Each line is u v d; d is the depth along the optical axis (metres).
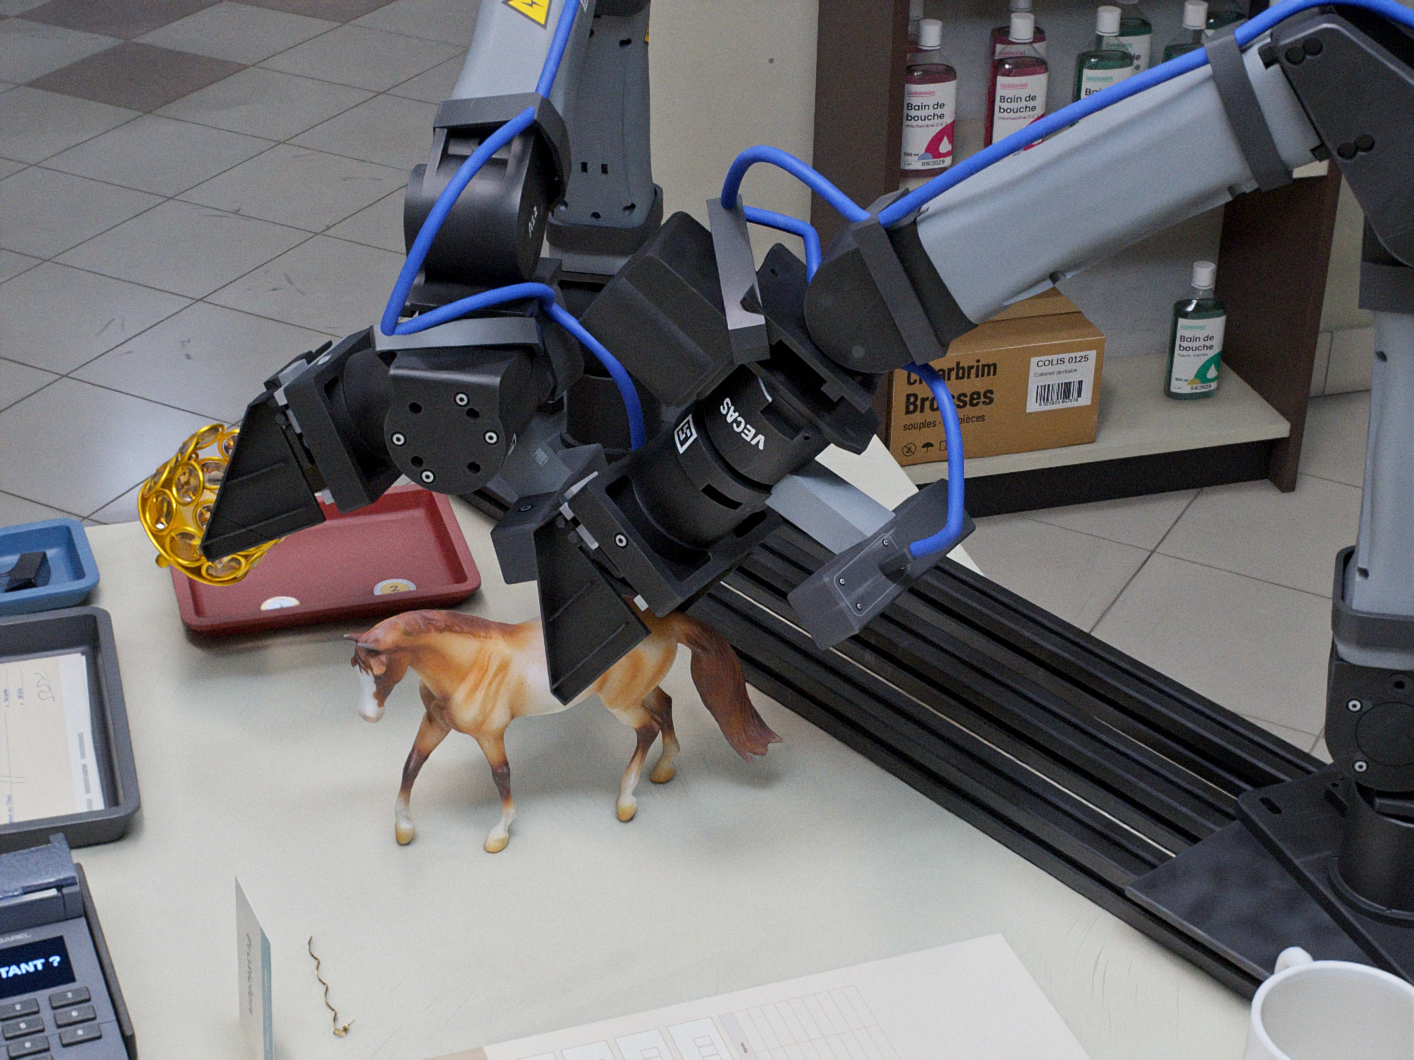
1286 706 2.748
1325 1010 1.066
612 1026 1.153
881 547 1.125
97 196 4.016
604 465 1.323
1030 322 3.044
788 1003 1.170
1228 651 2.848
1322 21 0.958
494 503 1.572
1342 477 3.231
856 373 1.112
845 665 1.377
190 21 4.828
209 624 1.428
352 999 1.168
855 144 2.881
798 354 1.095
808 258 1.136
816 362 1.095
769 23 2.940
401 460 1.178
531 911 1.229
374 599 1.455
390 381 1.160
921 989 1.180
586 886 1.247
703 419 1.148
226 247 3.837
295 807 1.302
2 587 1.489
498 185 1.182
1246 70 0.985
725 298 1.096
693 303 1.097
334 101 4.432
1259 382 3.211
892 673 1.413
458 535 1.524
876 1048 1.143
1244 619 2.911
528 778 1.329
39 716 1.363
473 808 1.304
